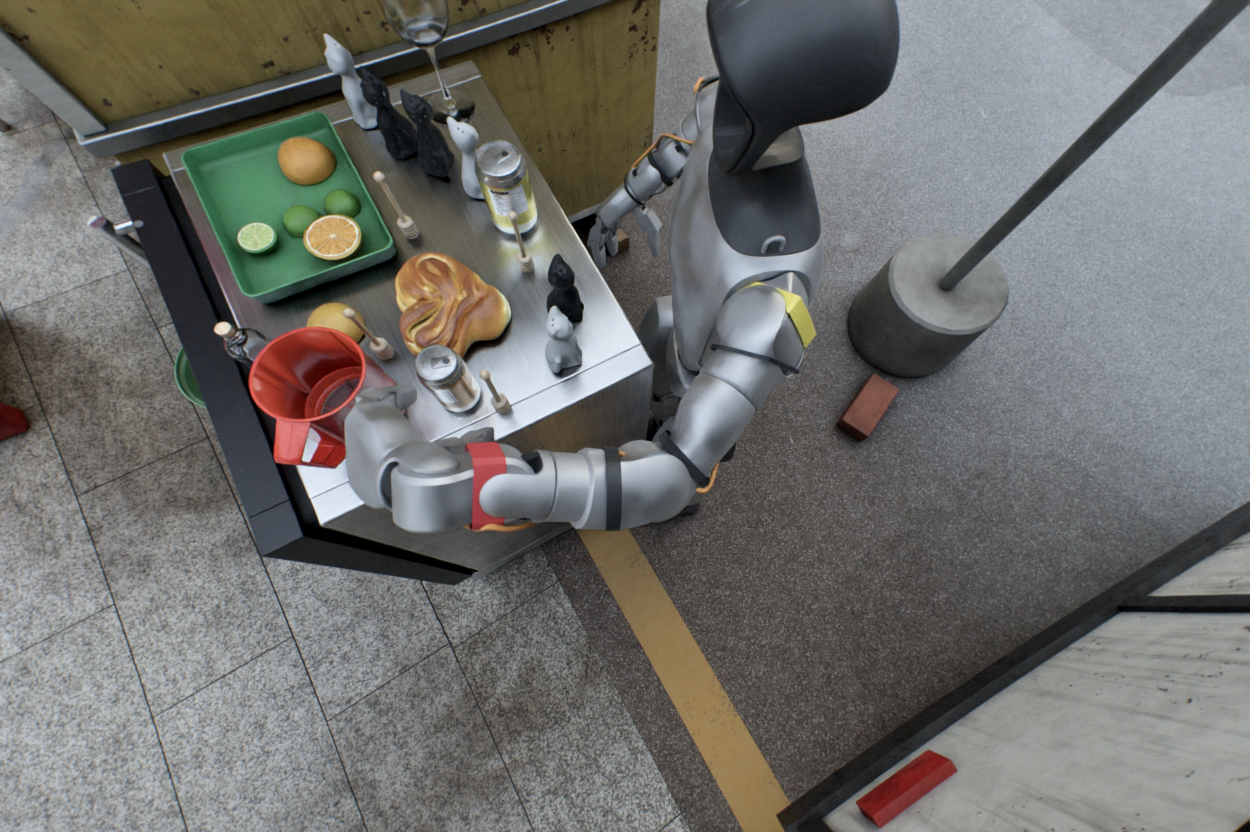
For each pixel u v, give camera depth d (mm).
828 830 982
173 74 878
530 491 435
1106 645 1103
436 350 652
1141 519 1654
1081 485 1677
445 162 832
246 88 931
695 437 510
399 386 567
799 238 545
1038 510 1646
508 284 800
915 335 1568
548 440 818
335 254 760
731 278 550
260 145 838
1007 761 921
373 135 869
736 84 400
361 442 461
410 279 738
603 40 1161
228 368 743
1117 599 1211
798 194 536
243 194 818
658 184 912
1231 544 1251
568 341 708
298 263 788
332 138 856
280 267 784
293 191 824
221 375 739
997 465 1684
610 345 777
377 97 771
